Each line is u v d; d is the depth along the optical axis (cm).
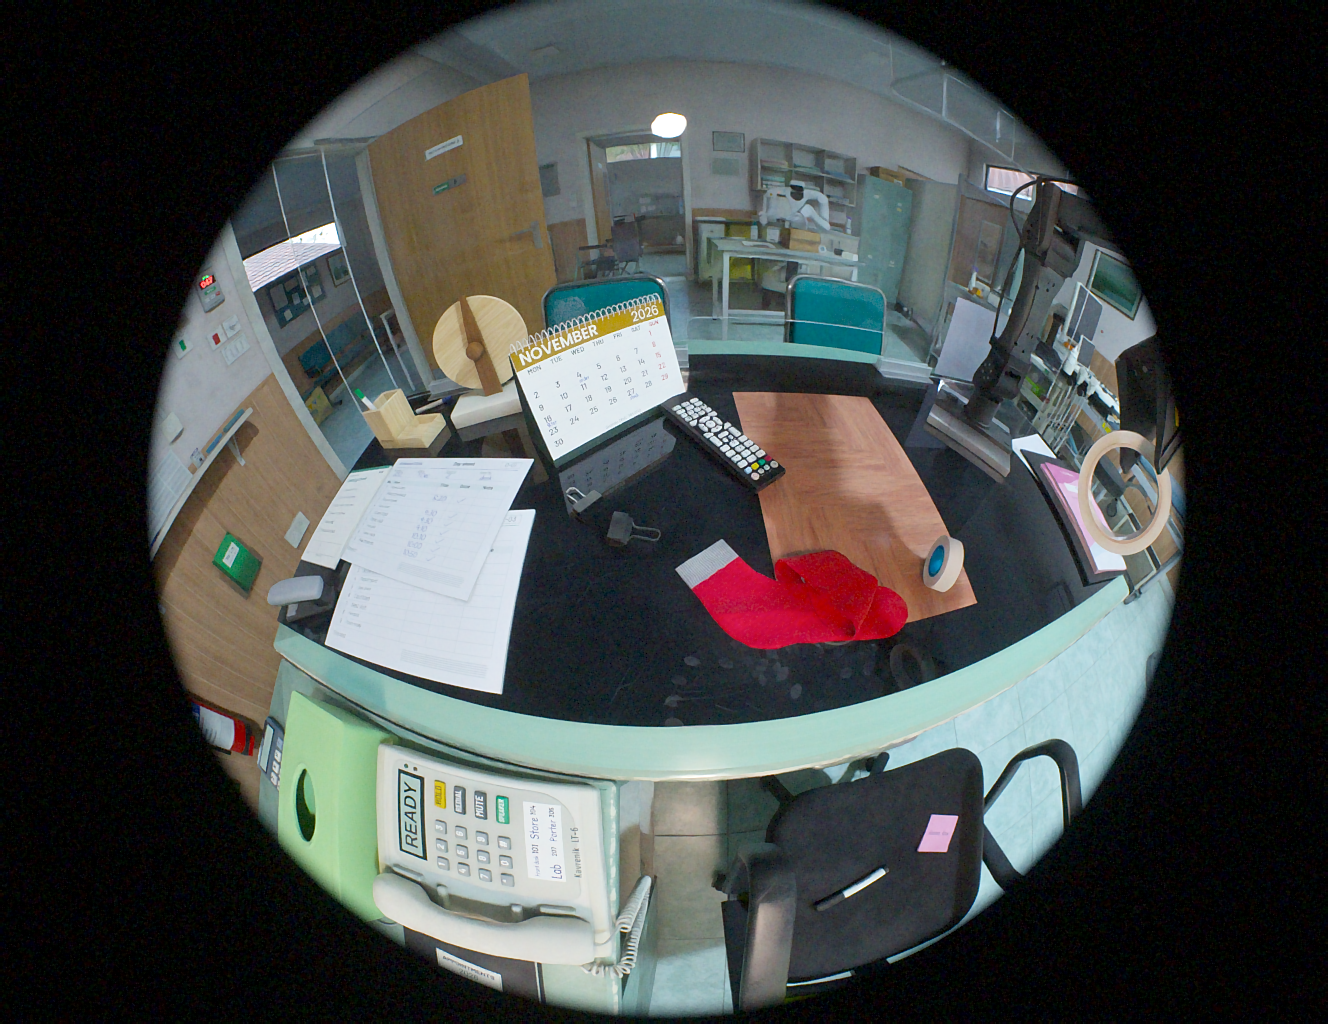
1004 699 63.7
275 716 16.9
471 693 24.3
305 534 96.4
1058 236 11.5
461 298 38.4
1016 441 43.5
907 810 29.5
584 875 13.5
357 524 37.8
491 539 35.2
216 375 36.4
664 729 23.4
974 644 22.9
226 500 48.9
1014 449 41.9
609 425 45.0
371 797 13.5
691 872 50.4
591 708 24.1
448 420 54.1
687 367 58.6
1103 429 75.0
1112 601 17.9
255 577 61.9
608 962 7.5
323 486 110.2
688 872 50.5
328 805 8.9
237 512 55.0
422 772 16.3
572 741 22.7
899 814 29.5
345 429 216.4
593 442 44.9
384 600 29.8
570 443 42.5
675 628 28.7
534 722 23.7
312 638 25.3
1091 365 116.2
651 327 43.4
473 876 10.9
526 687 25.1
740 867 27.5
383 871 7.7
